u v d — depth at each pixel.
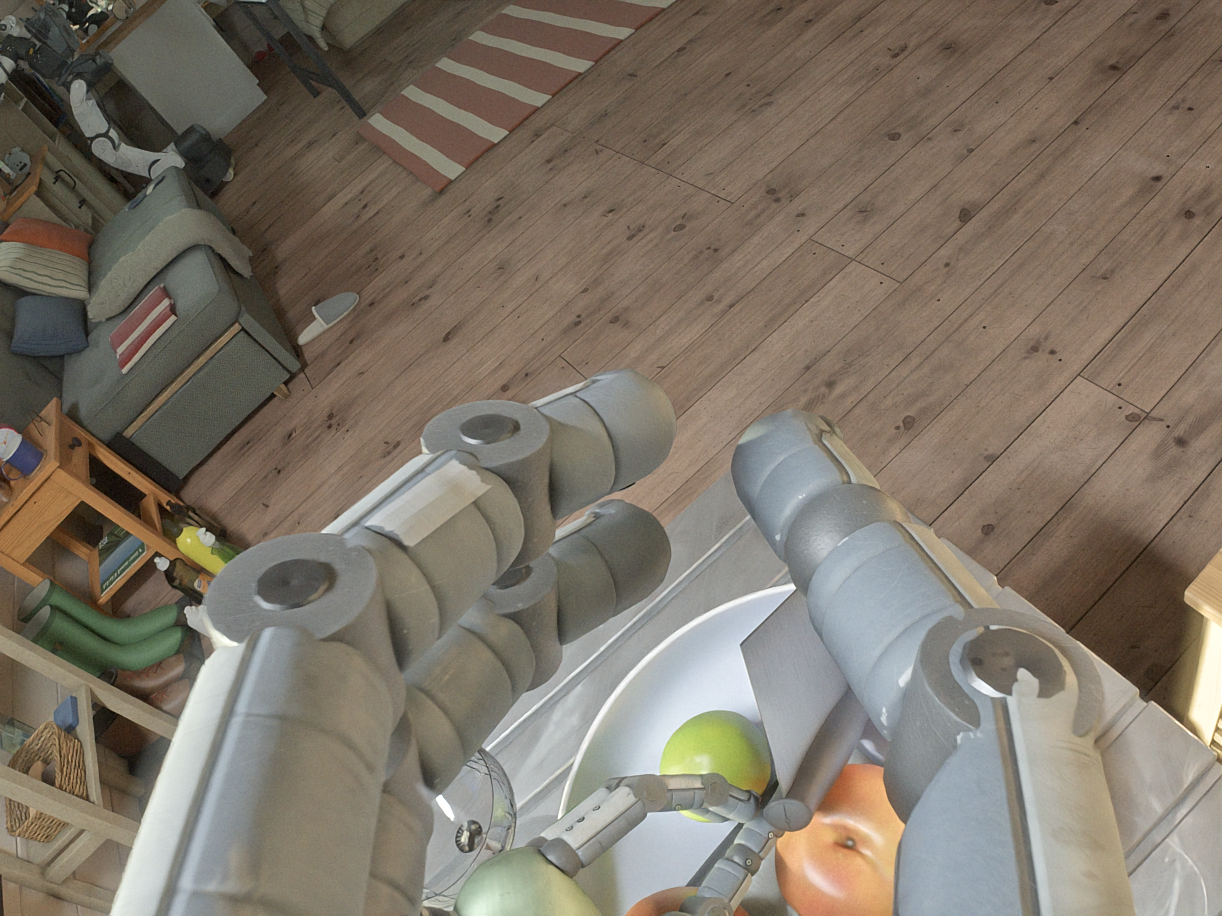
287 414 2.707
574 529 0.131
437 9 4.587
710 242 2.169
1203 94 1.662
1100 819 0.071
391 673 0.088
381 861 0.085
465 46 3.924
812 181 2.118
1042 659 0.085
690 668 0.582
